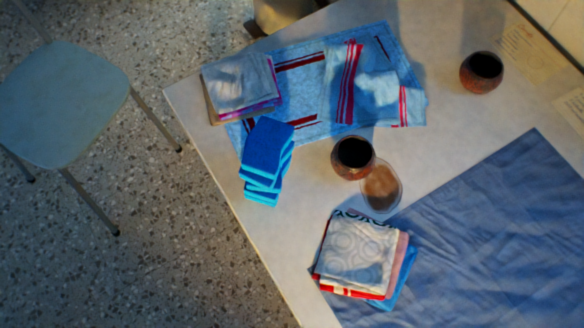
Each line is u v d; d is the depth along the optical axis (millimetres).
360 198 979
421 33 1139
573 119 1040
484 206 966
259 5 1938
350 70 1071
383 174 998
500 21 1148
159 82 2007
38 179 1843
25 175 1780
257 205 977
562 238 937
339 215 960
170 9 2159
